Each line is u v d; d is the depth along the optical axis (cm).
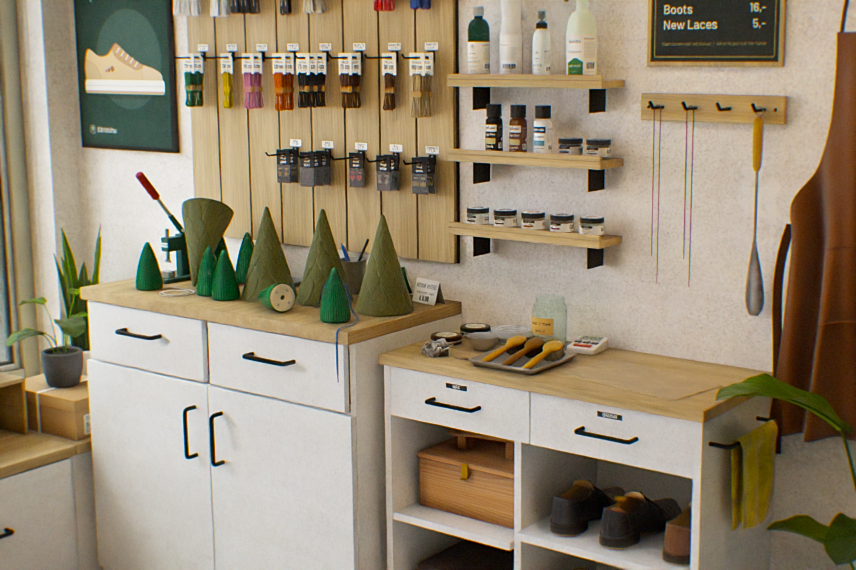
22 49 420.8
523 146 314.4
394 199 346.6
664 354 306.4
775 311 281.2
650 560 278.6
